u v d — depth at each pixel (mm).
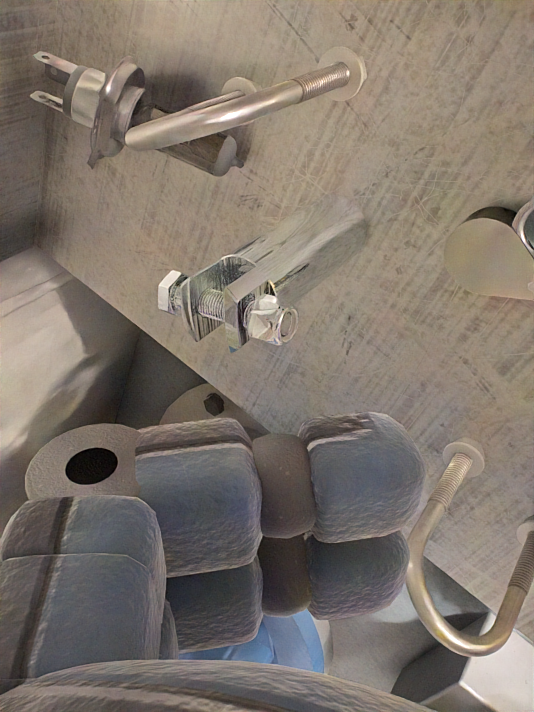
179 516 80
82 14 285
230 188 286
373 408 302
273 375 329
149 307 358
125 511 77
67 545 73
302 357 312
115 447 87
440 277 251
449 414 280
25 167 339
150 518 78
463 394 271
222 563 87
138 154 307
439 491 257
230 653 404
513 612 243
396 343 277
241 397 352
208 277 210
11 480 620
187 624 94
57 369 550
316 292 288
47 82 314
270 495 85
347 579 96
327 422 92
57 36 300
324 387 313
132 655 65
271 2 235
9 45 282
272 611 98
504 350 251
